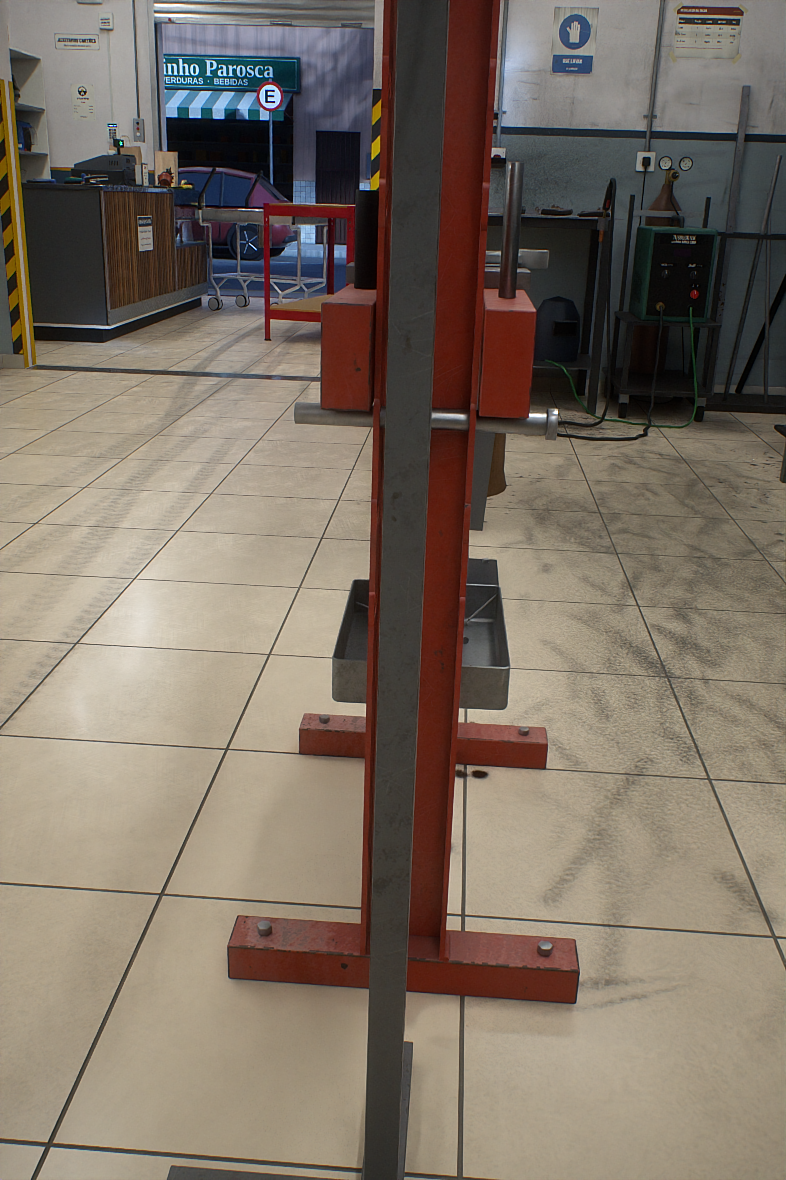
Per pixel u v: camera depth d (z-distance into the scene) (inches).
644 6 189.25
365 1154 36.85
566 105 195.58
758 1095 45.02
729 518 129.57
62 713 75.79
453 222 39.81
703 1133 43.07
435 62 24.99
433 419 41.16
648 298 179.33
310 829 62.88
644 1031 48.30
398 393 27.72
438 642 45.71
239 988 50.09
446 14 24.64
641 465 154.81
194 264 334.68
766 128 194.62
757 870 60.42
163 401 190.25
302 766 69.81
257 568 106.62
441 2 24.56
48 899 55.90
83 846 60.52
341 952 49.75
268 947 49.92
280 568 106.84
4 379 206.72
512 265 42.44
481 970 49.44
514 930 54.72
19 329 216.57
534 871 59.64
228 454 153.02
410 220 26.24
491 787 68.07
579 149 197.97
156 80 364.21
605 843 62.49
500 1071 45.80
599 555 114.14
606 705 79.81
